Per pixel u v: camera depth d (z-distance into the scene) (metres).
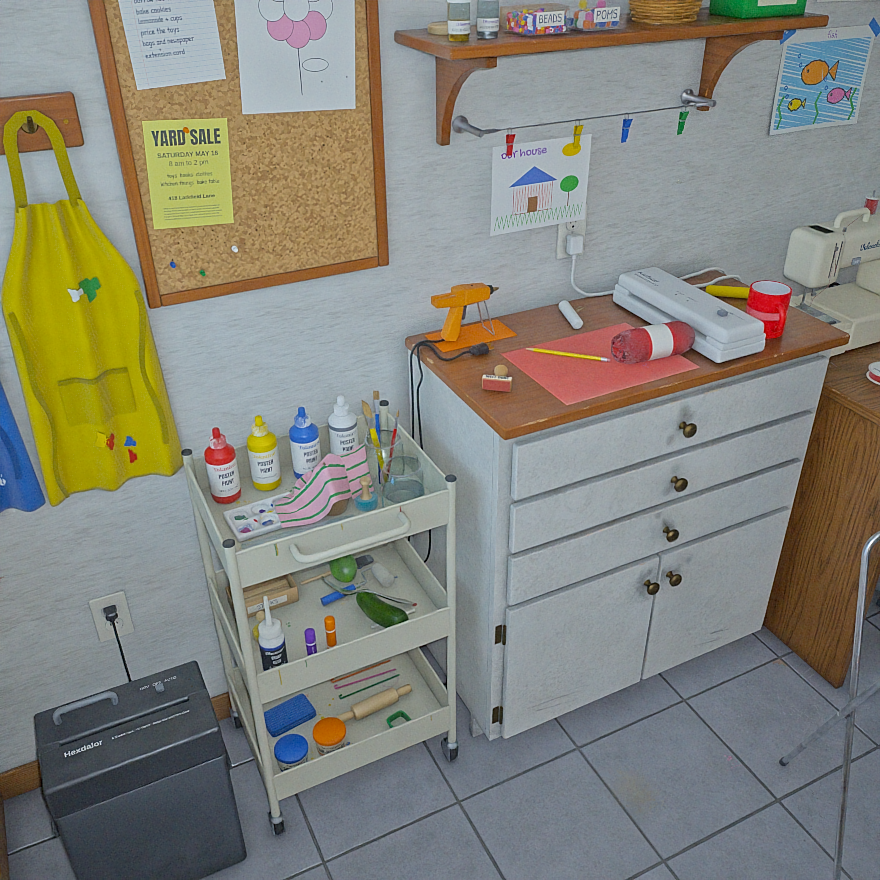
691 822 1.848
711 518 1.888
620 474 1.689
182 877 1.717
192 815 1.647
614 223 1.925
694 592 1.994
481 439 1.591
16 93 1.304
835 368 2.000
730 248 2.120
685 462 1.757
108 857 1.600
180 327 1.590
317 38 1.447
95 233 1.412
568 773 1.953
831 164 2.140
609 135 1.811
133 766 1.522
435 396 1.738
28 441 1.562
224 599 1.854
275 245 1.585
